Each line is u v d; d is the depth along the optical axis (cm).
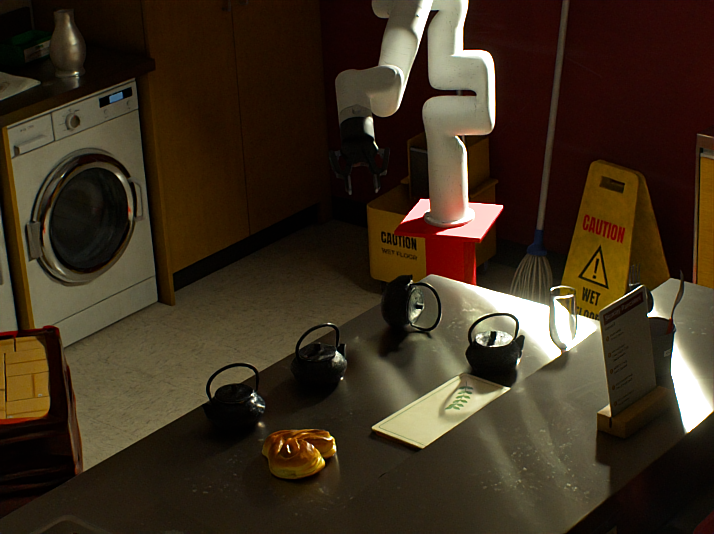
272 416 344.5
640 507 291.9
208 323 598.5
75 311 583.1
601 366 324.9
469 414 339.0
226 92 613.6
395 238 594.7
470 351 356.3
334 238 661.6
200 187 614.2
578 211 600.6
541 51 586.8
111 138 578.1
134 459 331.4
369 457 327.7
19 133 545.5
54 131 557.1
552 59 585.0
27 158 551.0
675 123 561.7
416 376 357.0
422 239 587.8
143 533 306.9
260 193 640.2
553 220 609.3
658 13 551.1
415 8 394.9
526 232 619.2
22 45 588.3
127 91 578.3
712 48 542.6
